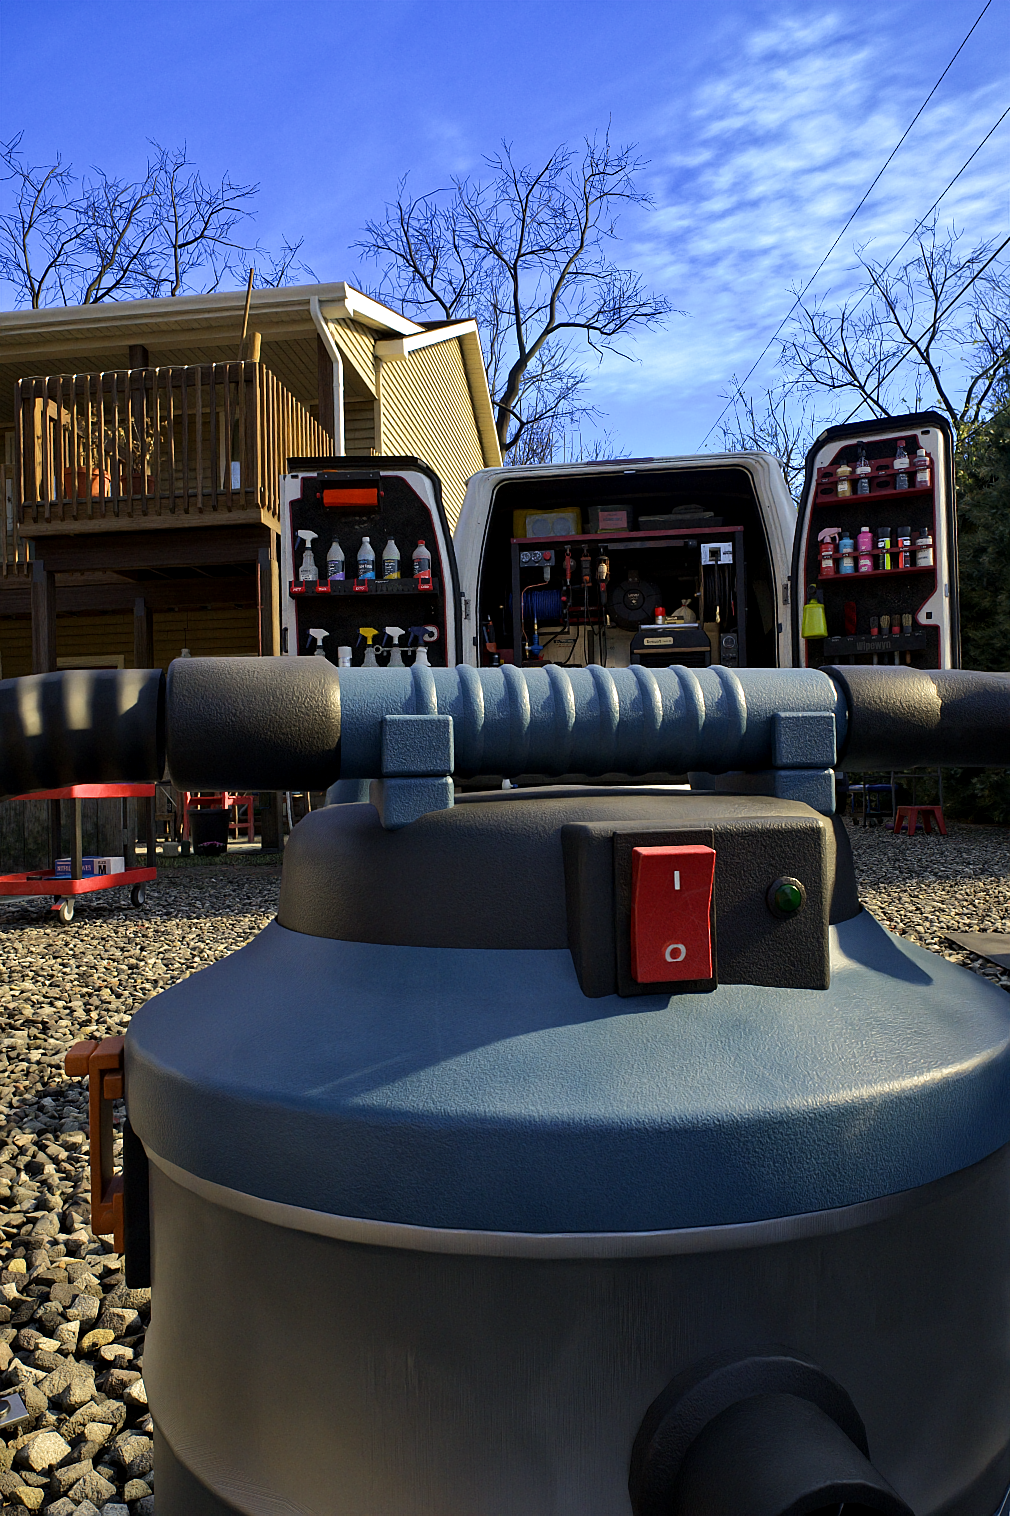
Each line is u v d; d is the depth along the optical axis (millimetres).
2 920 4000
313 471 5099
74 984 2587
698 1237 261
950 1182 294
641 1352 262
